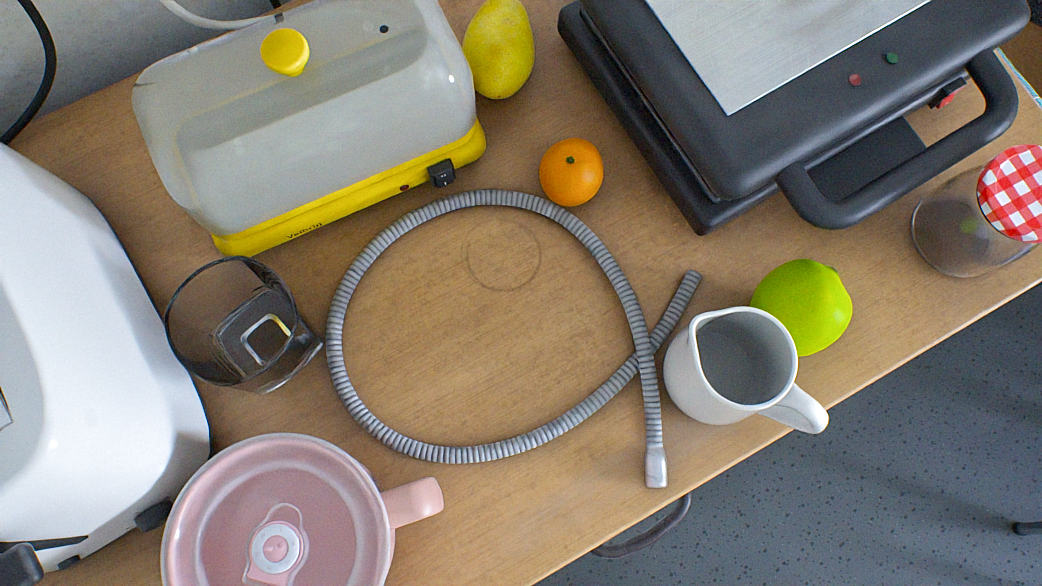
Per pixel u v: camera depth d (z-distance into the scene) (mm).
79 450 386
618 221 599
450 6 641
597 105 622
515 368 571
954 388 1459
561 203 576
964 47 525
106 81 660
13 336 380
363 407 554
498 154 611
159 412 470
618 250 594
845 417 1442
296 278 584
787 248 597
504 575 537
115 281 514
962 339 1481
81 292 451
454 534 543
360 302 581
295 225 556
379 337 575
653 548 1381
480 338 576
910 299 589
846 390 571
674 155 568
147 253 587
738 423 564
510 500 549
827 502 1405
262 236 551
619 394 568
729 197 510
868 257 596
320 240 591
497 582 536
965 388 1459
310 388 565
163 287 581
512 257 591
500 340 576
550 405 565
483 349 574
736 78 513
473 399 565
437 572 537
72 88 647
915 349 580
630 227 598
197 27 658
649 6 525
